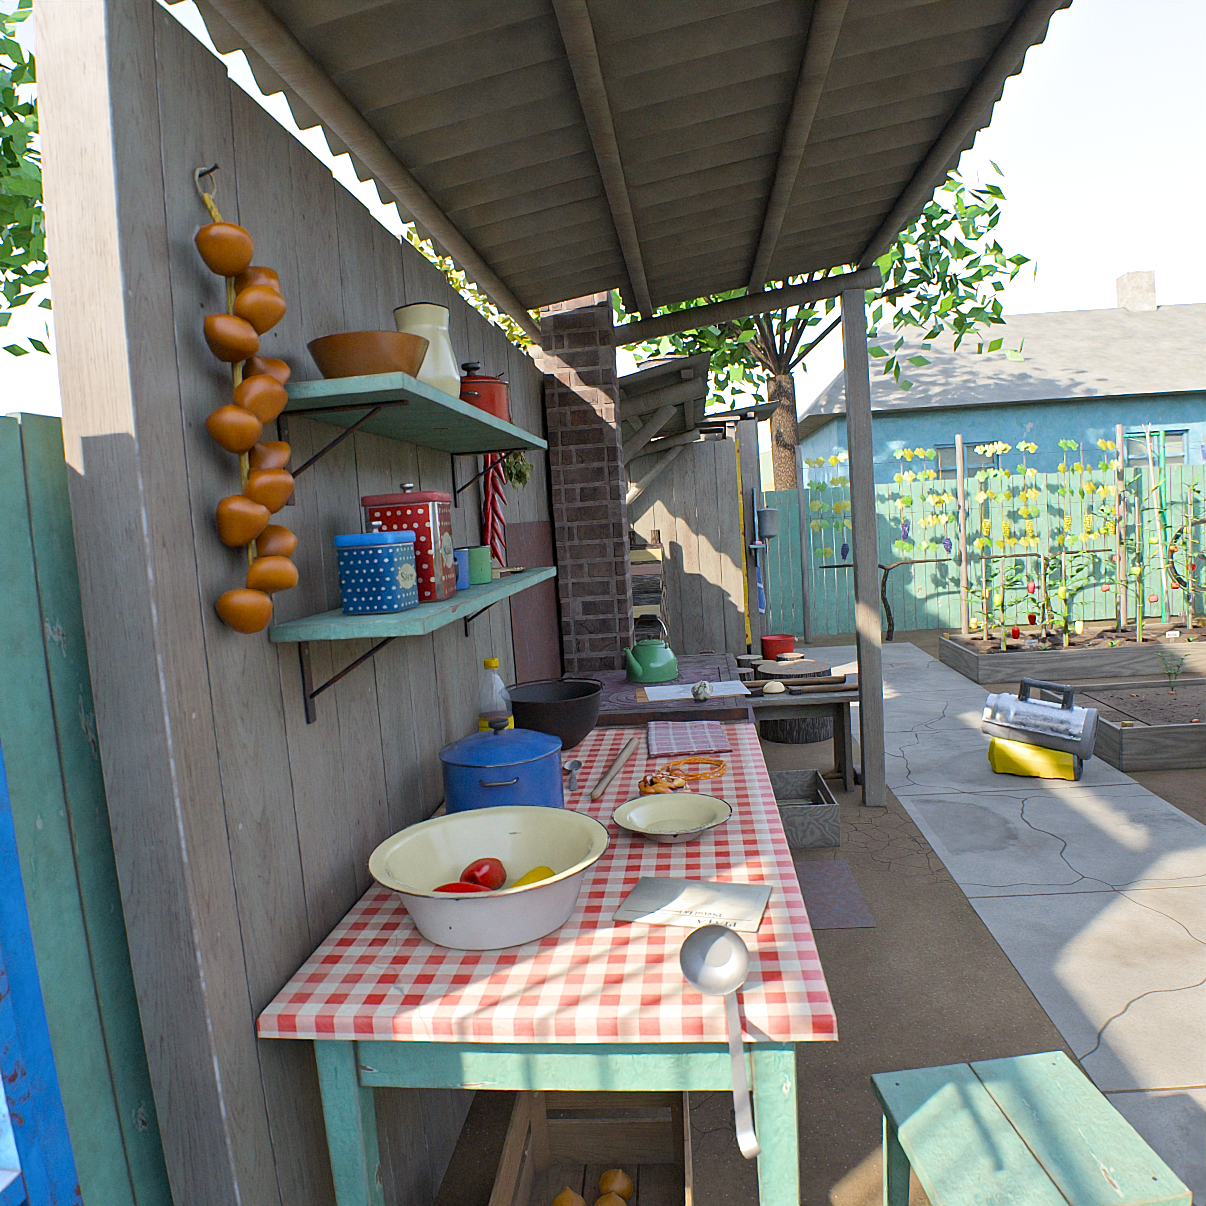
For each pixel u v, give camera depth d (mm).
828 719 4884
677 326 3658
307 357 1326
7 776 863
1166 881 2782
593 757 2125
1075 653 5898
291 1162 1105
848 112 2100
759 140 2223
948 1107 1223
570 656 3518
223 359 1022
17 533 898
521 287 3063
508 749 1605
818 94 1858
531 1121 1700
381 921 1290
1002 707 3983
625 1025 993
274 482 1018
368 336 1190
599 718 2722
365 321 1578
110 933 1001
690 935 1060
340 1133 1105
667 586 6349
